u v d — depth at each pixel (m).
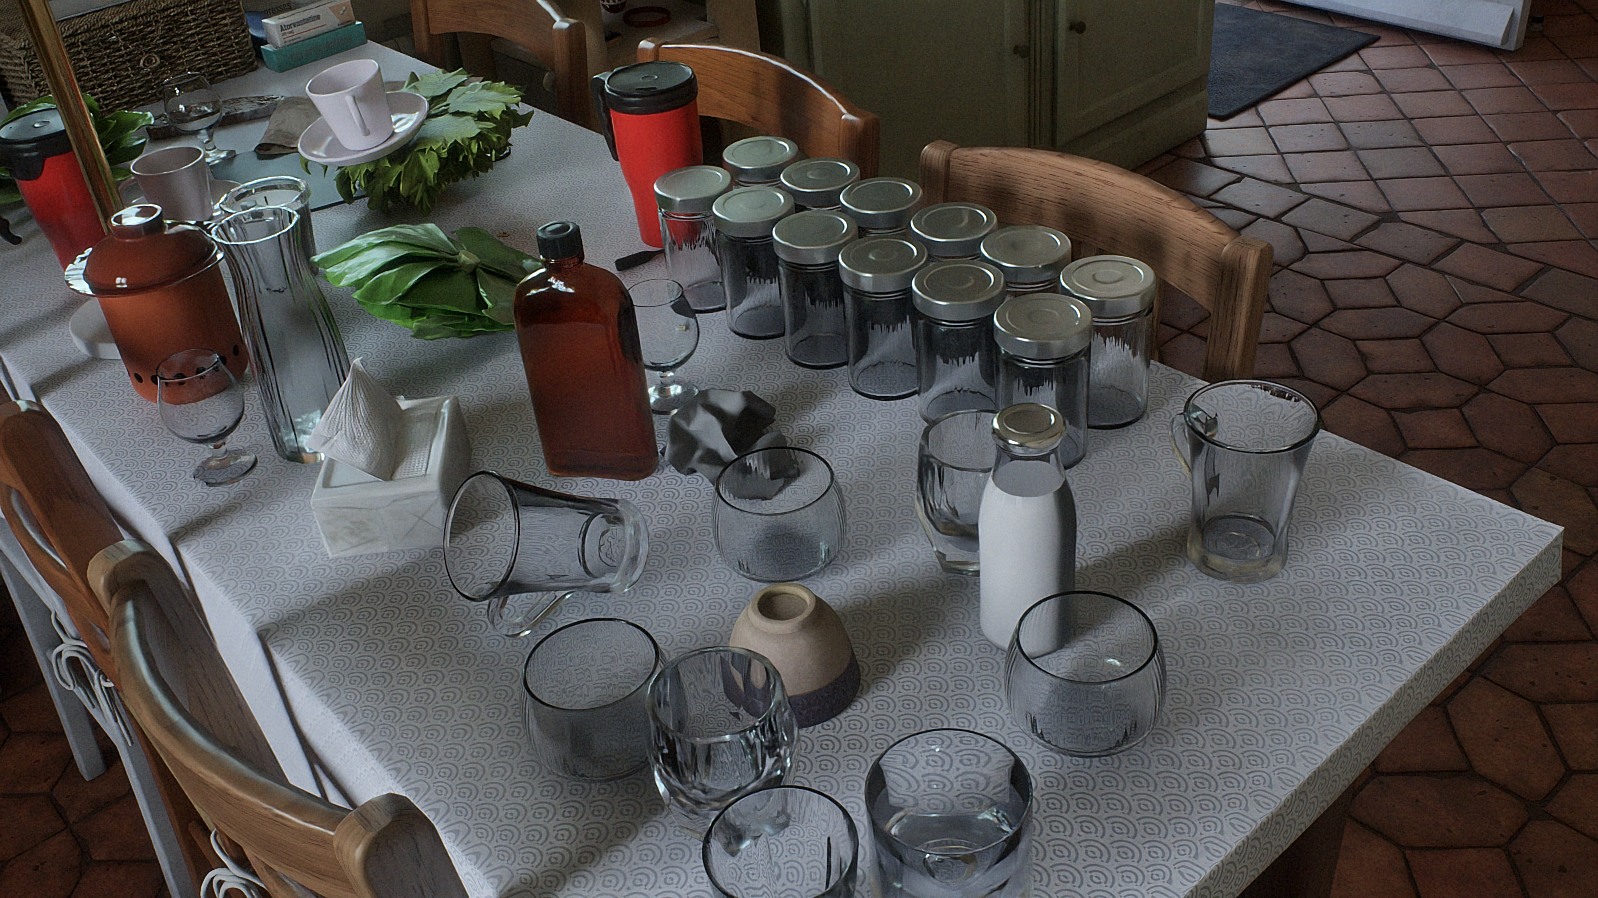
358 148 1.542
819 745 0.905
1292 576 0.999
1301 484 1.083
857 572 1.042
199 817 1.635
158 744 0.812
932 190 1.440
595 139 1.763
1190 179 3.322
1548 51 3.781
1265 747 0.873
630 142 1.430
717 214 1.273
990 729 0.904
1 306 1.517
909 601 1.011
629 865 0.839
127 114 1.795
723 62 1.685
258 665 1.093
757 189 1.309
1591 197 3.085
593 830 0.863
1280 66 3.826
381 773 0.924
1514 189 3.146
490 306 1.291
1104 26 3.104
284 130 1.835
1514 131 3.390
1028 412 0.887
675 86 1.402
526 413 1.257
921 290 1.127
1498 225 3.015
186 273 1.243
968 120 2.925
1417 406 2.504
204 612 1.170
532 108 1.867
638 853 0.846
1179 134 3.459
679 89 1.405
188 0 1.983
